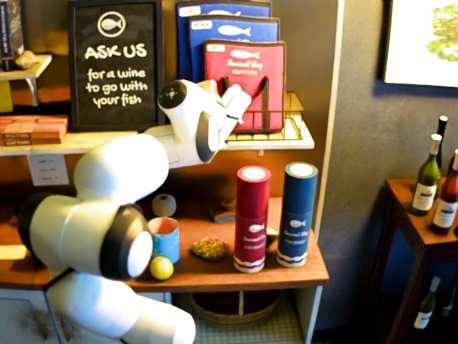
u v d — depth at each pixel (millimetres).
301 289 1807
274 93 1565
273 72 1553
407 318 1730
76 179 759
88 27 1520
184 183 1859
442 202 1518
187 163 1063
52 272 751
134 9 1513
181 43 1559
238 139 1571
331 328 2317
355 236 2034
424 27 1563
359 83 1700
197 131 1031
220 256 1572
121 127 1610
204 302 1917
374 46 1633
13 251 1582
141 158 793
